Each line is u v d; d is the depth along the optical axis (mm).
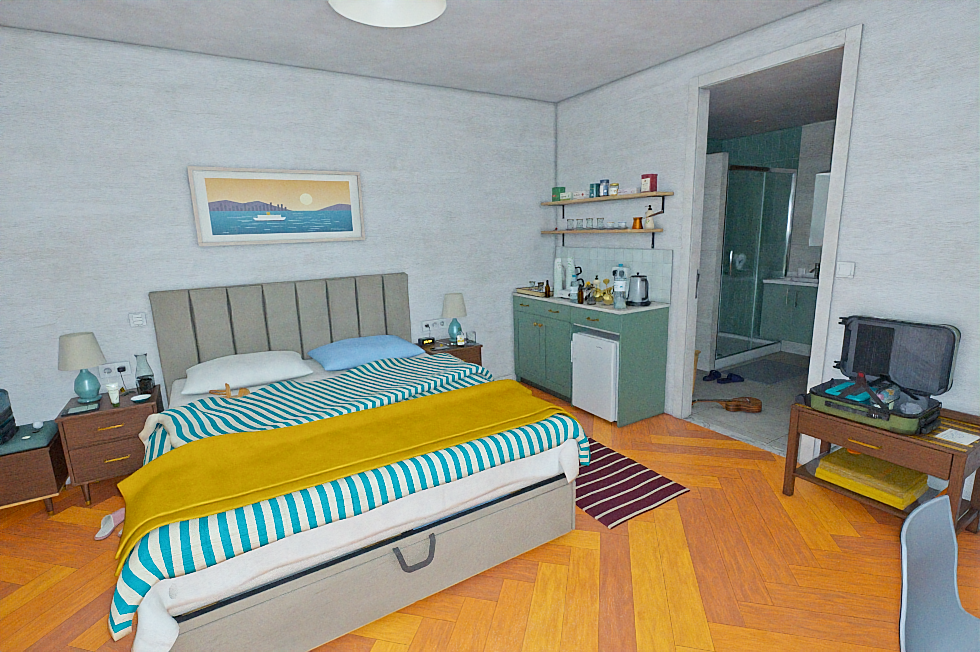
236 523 1457
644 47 3079
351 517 1670
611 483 2756
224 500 1560
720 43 3022
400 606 1831
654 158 3555
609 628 1773
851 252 2562
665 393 3749
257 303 3269
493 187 4187
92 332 2796
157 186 2948
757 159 5402
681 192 3398
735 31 2863
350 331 3631
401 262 3851
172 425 2098
